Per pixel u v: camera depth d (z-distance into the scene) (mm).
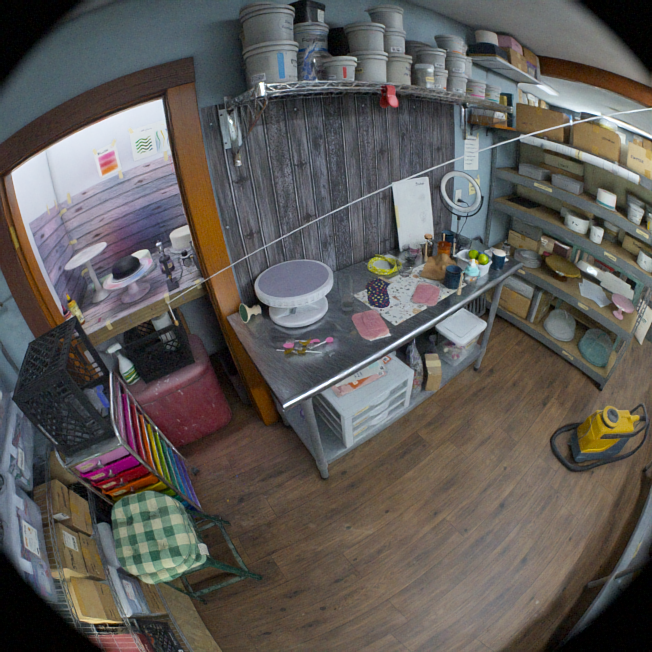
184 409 1613
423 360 1795
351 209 1469
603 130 1002
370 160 1377
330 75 769
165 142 1497
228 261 1238
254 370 1604
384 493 1457
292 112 1057
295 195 1270
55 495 616
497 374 2014
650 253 1126
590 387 1716
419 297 1321
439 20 1057
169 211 1751
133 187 1524
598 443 1159
